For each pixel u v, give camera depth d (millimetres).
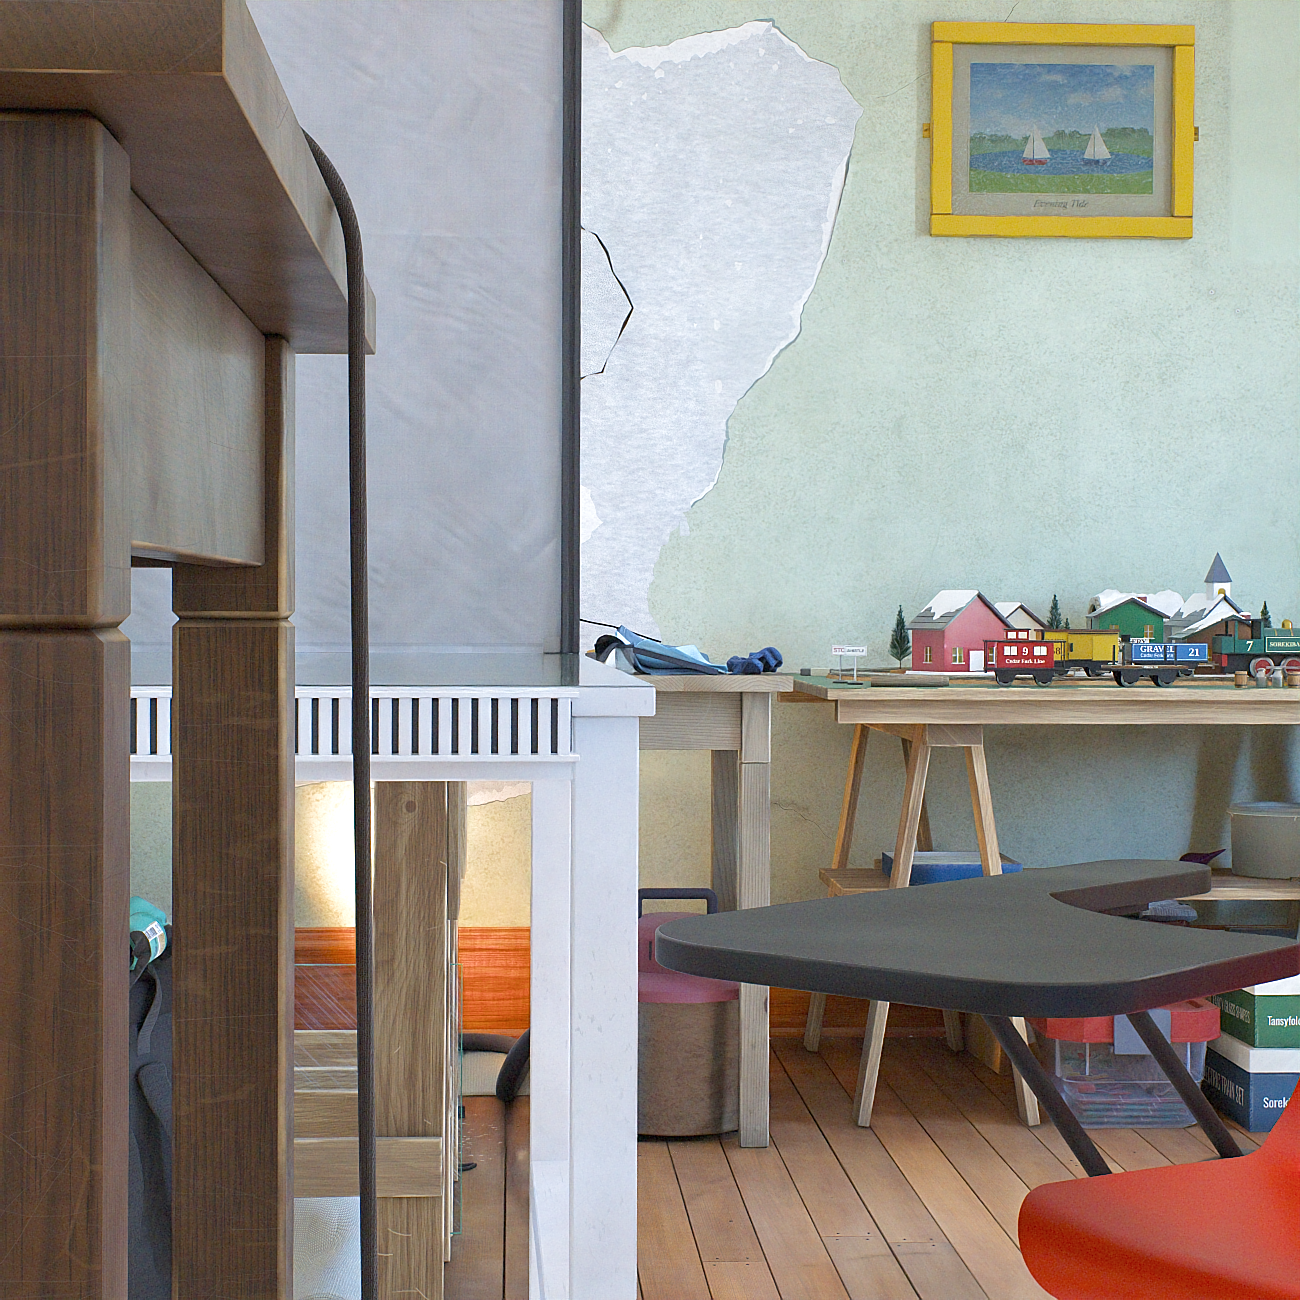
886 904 1572
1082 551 4860
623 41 4795
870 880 4162
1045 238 4846
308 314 904
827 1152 3796
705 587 4821
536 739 1587
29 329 531
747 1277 3086
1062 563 4859
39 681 533
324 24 2745
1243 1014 4023
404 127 2752
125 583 566
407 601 2761
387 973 2892
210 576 967
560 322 2763
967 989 1262
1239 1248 1461
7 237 531
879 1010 3965
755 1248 3226
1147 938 1416
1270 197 4869
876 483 4836
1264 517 4879
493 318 2767
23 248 531
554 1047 2721
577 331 2742
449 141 2760
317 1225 3050
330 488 2756
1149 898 1738
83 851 534
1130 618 4344
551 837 2717
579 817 1627
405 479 2758
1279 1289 1381
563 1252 2335
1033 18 4838
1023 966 1302
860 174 4824
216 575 967
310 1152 2837
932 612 4336
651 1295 3004
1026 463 4851
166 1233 2604
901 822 4011
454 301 2765
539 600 2768
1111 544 4863
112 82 506
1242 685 3902
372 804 4793
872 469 4835
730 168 4812
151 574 2735
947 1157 3768
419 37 2754
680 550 4817
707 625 4823
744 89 4811
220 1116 973
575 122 2738
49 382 532
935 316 4837
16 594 532
